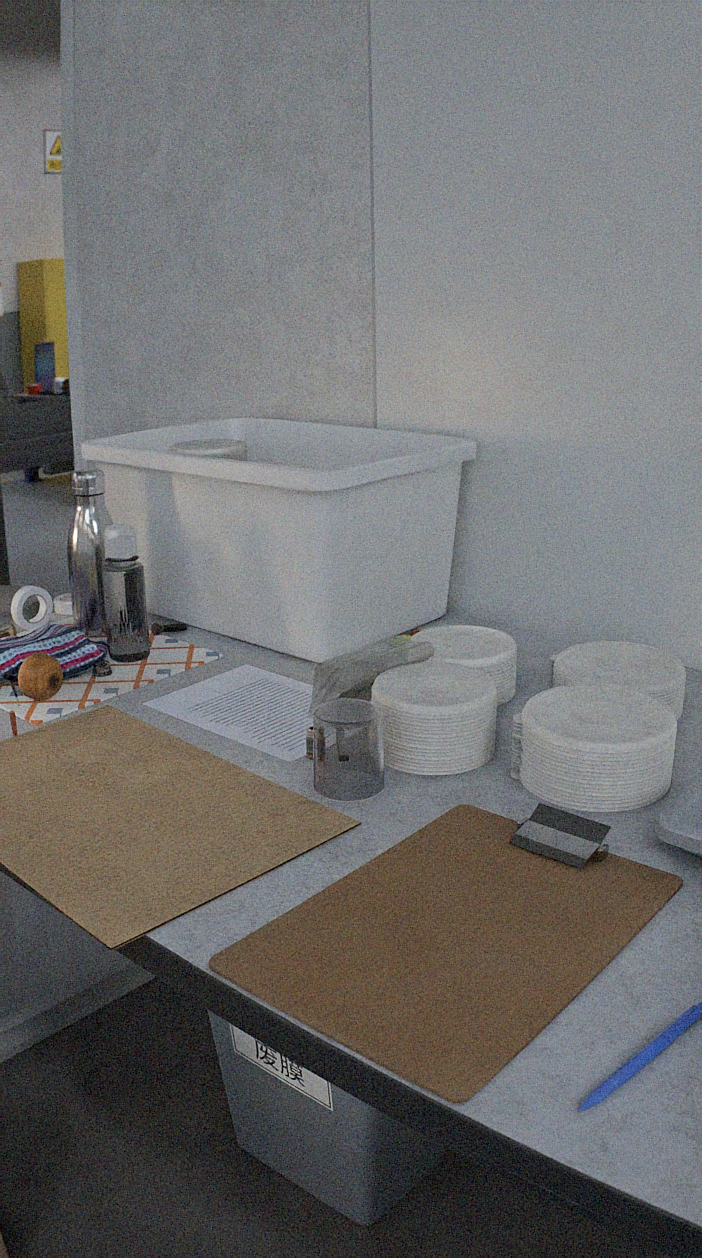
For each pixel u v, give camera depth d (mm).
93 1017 1802
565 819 874
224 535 1342
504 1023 647
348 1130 1261
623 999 669
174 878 829
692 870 822
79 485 1352
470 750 1012
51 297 8668
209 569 1385
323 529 1234
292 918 773
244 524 1309
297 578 1276
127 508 1466
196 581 1413
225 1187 1413
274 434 1656
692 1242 476
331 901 795
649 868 822
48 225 8957
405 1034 641
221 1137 1517
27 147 8574
